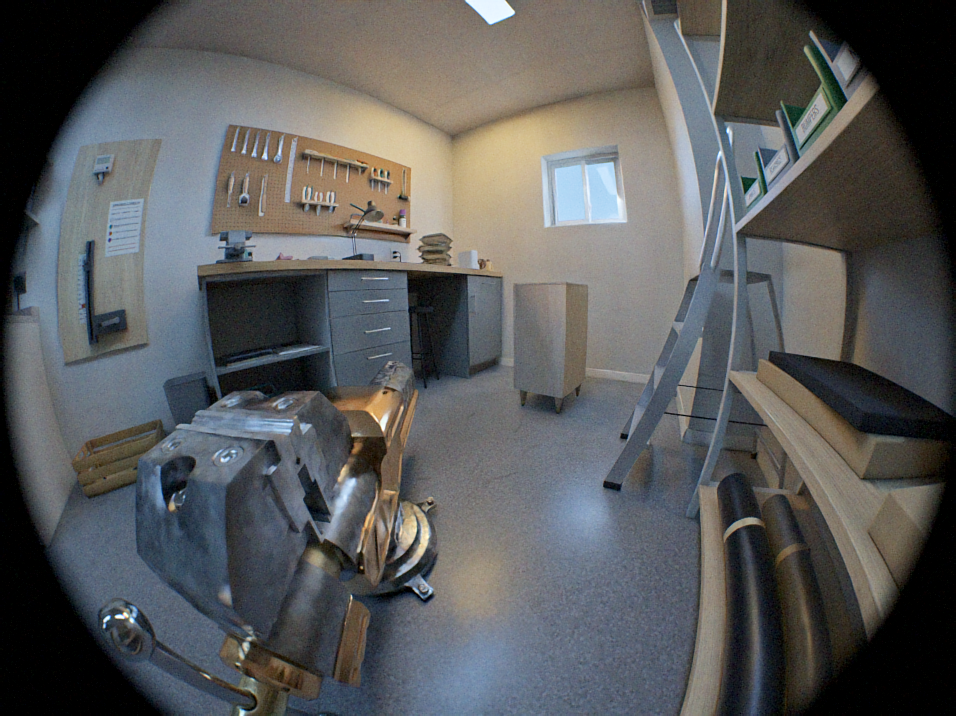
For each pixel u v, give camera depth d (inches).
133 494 18.52
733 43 5.83
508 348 105.93
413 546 23.40
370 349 58.81
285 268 39.73
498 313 102.04
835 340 14.84
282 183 51.16
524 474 40.14
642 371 79.30
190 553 4.31
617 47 39.89
